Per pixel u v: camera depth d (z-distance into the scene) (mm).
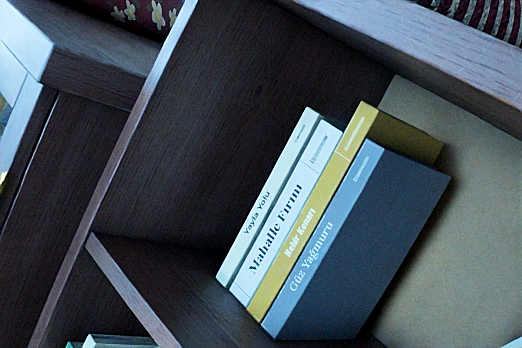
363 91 756
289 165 622
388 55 480
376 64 747
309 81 696
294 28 649
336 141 592
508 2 492
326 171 589
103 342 637
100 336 641
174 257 659
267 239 625
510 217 638
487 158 670
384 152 552
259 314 608
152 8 965
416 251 707
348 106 752
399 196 599
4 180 608
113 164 605
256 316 610
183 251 686
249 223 642
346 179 570
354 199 560
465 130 695
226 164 681
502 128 615
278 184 626
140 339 678
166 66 581
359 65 731
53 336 649
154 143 614
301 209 605
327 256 574
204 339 527
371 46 483
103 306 672
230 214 720
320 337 636
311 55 680
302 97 701
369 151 559
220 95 634
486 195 662
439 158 711
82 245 618
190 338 517
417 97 747
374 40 401
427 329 676
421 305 688
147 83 593
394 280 719
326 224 575
